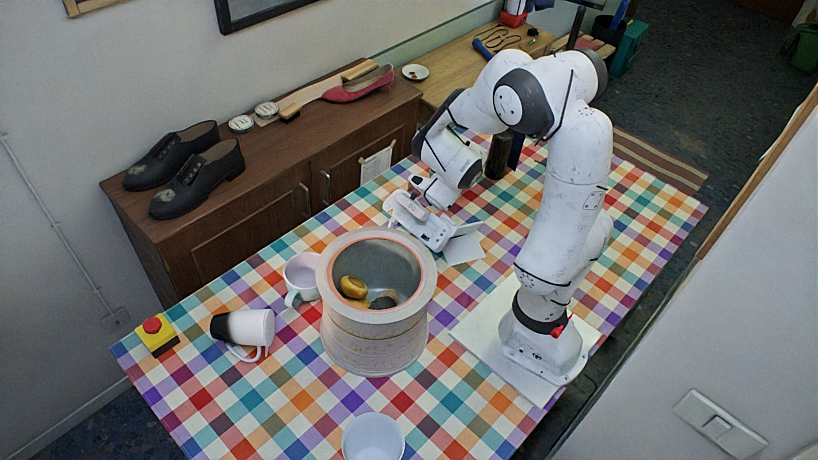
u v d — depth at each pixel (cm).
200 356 123.3
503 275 145.0
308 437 112.3
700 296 72.9
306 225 153.0
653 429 94.3
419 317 115.3
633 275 147.7
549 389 121.5
